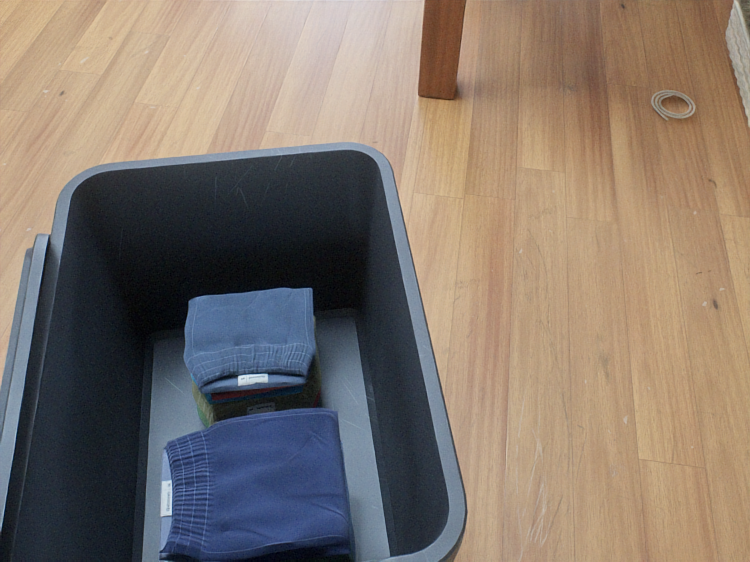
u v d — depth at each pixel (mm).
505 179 1511
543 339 1265
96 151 1515
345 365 1212
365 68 1728
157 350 1216
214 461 877
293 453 887
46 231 1374
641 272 1369
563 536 1053
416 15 1877
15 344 773
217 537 820
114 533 944
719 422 1178
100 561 884
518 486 1097
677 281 1358
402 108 1641
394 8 1893
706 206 1485
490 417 1167
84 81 1656
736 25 1771
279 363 1036
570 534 1055
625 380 1220
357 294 1244
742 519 1079
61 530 786
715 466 1130
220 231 1103
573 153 1569
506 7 1917
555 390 1203
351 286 1236
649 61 1791
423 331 851
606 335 1276
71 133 1546
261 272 1178
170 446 883
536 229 1426
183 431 1127
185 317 1218
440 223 1426
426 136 1585
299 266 1184
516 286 1336
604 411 1182
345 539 839
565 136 1603
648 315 1307
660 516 1077
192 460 873
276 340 1061
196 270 1149
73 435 856
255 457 882
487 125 1616
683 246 1414
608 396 1200
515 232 1419
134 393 1114
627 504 1086
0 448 686
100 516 904
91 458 902
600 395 1200
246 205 1078
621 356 1250
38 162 1488
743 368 1244
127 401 1074
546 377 1218
